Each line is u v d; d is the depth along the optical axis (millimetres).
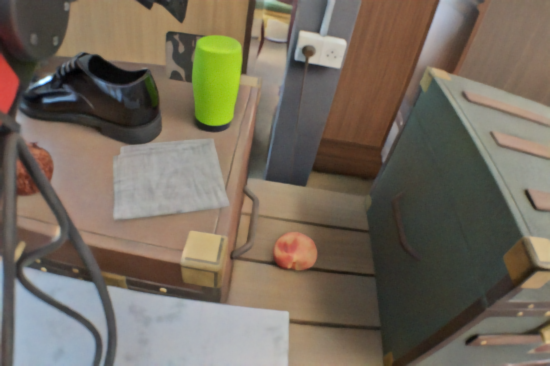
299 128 1053
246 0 923
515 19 863
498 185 398
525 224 352
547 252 318
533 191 388
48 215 359
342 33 830
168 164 446
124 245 352
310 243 730
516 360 552
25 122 470
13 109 168
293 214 883
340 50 825
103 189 402
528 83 1008
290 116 1025
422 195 613
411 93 1377
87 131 476
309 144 1094
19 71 139
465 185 476
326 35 838
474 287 408
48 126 471
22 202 364
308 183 1387
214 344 256
